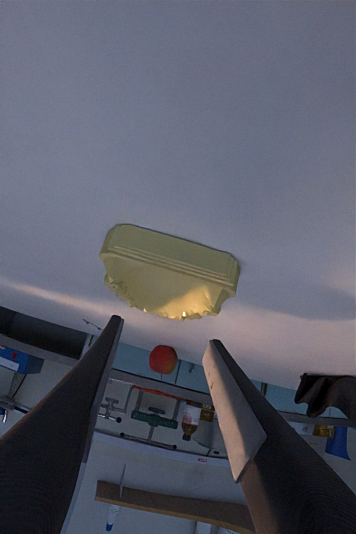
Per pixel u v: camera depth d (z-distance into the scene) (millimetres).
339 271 127
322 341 249
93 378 54
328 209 92
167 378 955
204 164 88
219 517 1180
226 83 61
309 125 65
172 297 174
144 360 959
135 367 946
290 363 404
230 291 144
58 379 1425
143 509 1111
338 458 1560
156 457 1394
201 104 69
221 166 87
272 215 103
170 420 1256
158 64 60
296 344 284
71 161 103
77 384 50
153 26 51
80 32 56
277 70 54
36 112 82
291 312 197
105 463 1333
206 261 135
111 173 104
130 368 942
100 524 1227
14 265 278
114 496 1142
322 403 420
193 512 1168
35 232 179
